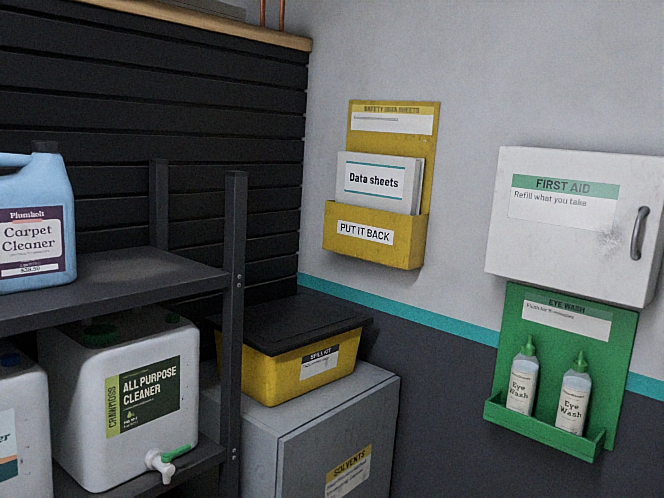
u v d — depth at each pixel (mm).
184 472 1181
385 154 1554
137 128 1306
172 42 1349
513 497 1426
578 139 1216
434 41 1417
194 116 1422
